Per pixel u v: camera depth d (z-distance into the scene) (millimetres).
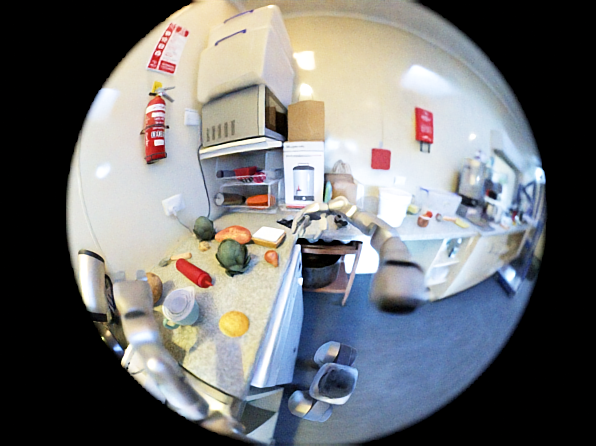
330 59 680
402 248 206
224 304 291
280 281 398
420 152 895
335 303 1124
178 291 228
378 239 308
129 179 231
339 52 633
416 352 488
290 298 442
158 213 397
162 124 273
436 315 723
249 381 121
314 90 830
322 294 1232
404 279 134
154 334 52
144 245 311
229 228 531
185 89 356
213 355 150
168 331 151
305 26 494
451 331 482
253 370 150
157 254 376
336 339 786
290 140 784
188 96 398
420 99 690
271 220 798
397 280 136
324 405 114
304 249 834
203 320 228
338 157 1034
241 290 347
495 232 440
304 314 1026
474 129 595
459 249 698
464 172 708
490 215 593
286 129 855
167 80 222
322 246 833
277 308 351
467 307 589
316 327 903
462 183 753
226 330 203
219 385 85
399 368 420
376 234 317
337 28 478
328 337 809
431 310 799
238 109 497
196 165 613
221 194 761
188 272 320
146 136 235
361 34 479
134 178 255
